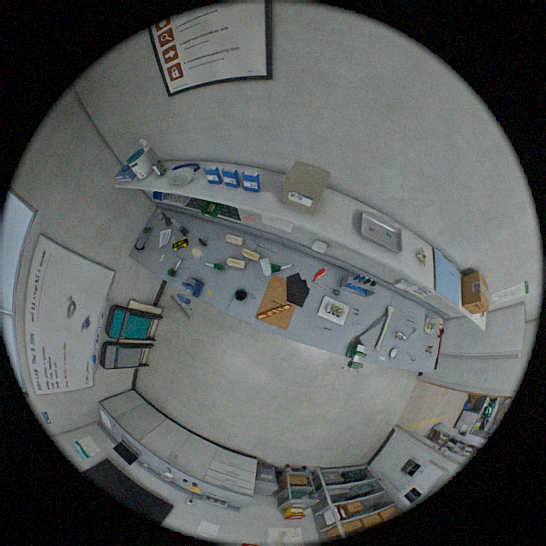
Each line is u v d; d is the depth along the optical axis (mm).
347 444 1307
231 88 263
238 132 454
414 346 956
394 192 428
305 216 533
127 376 1423
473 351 447
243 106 335
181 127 445
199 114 378
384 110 188
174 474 494
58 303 448
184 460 758
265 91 266
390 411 1429
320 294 1117
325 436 1411
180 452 863
